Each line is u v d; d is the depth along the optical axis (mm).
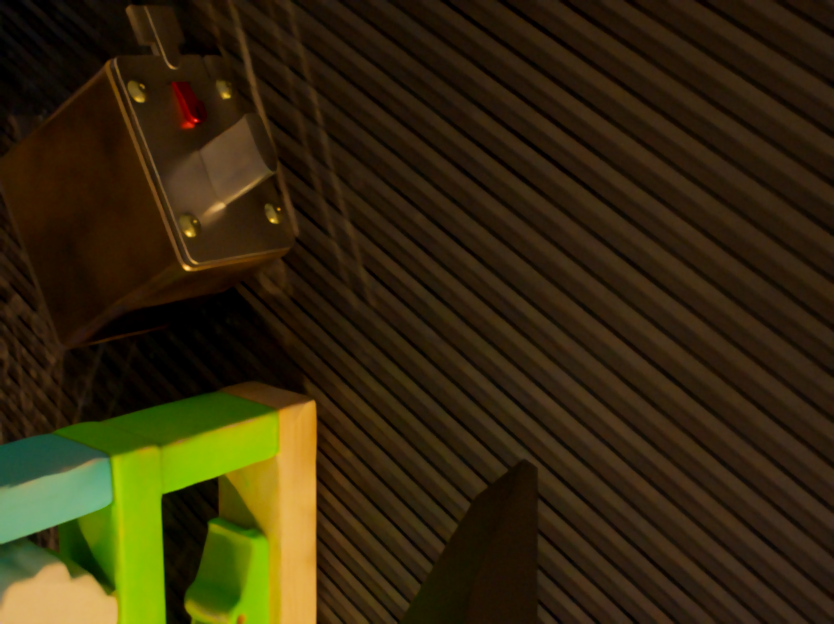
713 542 203
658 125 196
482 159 219
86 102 239
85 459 213
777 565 197
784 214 186
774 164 185
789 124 183
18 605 206
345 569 260
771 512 196
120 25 275
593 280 209
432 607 103
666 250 199
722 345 196
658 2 193
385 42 229
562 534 222
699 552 205
